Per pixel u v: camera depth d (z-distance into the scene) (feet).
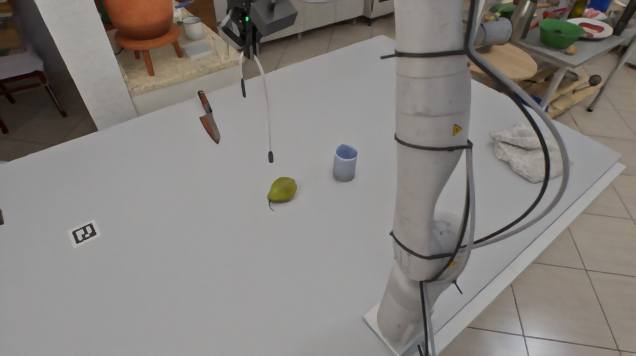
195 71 4.790
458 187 3.504
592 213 7.064
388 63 5.259
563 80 9.262
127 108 4.481
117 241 2.981
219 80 5.095
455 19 1.212
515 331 5.384
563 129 4.213
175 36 4.534
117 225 3.097
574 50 6.164
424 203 1.564
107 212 3.195
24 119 8.853
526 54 6.376
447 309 2.624
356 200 3.358
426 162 1.476
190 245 2.970
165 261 2.858
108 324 2.493
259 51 2.413
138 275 2.766
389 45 5.682
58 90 9.807
